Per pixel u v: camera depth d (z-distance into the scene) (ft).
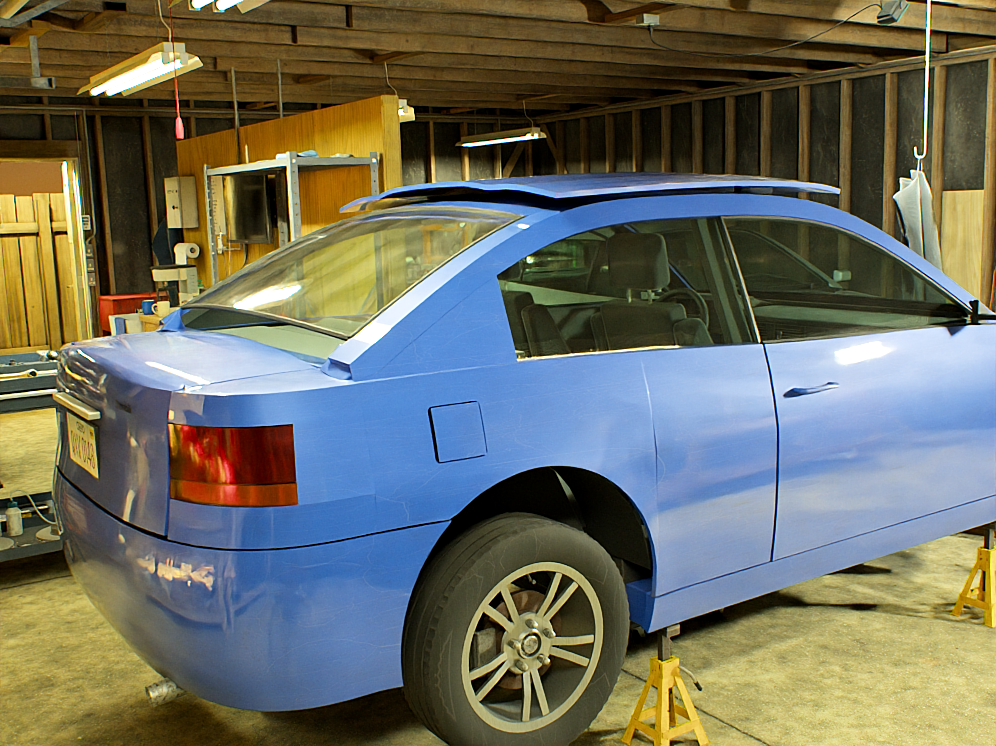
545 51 23.233
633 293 29.846
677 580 9.717
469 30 19.865
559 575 9.042
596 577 9.194
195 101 31.594
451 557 8.713
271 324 12.883
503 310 8.812
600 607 9.303
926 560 15.026
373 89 29.827
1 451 24.267
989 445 12.166
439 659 8.383
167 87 26.735
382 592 8.050
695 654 12.158
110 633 13.346
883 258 26.698
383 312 8.536
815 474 10.528
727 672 11.667
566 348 12.861
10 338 32.898
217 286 11.919
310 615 7.792
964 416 11.813
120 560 8.434
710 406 9.701
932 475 11.646
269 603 7.703
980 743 9.988
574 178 10.659
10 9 12.487
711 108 31.339
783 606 13.504
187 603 7.863
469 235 36.970
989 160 24.105
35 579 15.464
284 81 26.306
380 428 8.001
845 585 14.162
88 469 9.259
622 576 9.949
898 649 12.113
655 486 9.357
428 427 8.193
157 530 8.043
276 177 20.702
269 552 7.659
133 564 8.256
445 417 8.277
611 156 35.031
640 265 10.688
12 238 32.640
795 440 10.299
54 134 29.579
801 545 10.617
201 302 11.899
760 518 10.193
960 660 11.775
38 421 27.794
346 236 12.768
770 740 10.171
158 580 8.017
